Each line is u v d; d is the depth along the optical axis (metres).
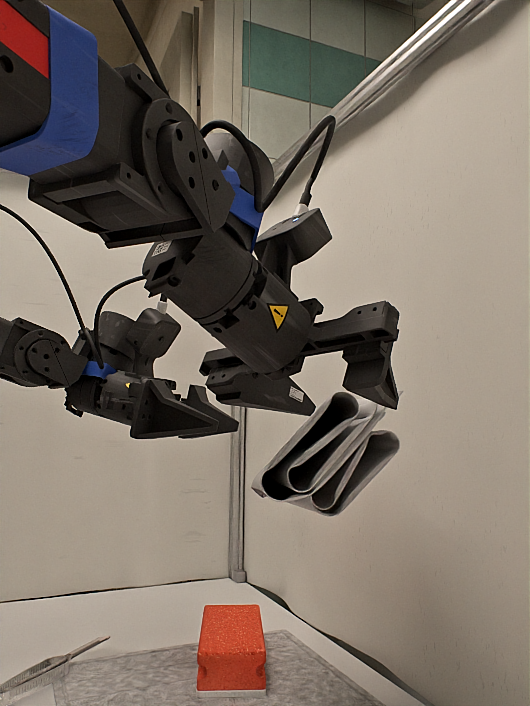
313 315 0.407
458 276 0.590
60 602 0.903
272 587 0.961
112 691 0.606
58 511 0.947
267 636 0.760
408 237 0.668
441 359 0.604
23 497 0.930
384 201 0.717
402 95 0.691
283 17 1.341
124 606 0.886
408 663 0.635
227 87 1.265
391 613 0.672
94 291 1.004
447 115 0.613
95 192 0.283
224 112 1.257
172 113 0.302
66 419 0.964
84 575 0.961
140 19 2.517
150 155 0.284
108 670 0.656
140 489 1.002
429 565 0.608
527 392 0.509
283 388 0.483
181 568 1.024
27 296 0.957
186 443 1.046
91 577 0.965
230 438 1.069
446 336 0.599
